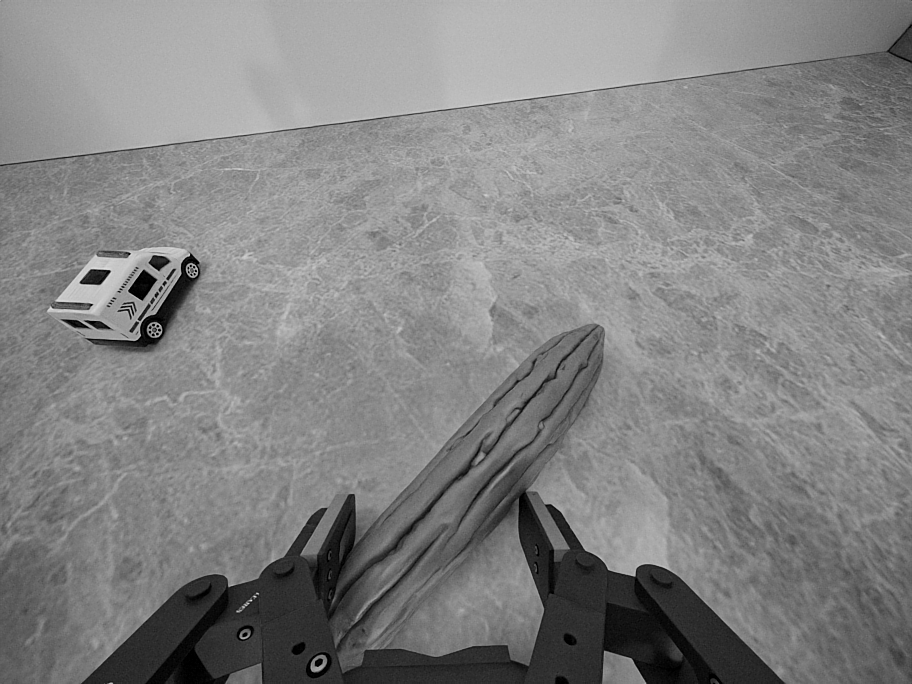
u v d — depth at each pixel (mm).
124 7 231
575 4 282
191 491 153
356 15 259
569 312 201
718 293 207
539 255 226
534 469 128
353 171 279
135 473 158
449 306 205
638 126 308
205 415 172
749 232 234
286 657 62
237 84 278
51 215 255
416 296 210
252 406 174
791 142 290
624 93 341
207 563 139
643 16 300
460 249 230
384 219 248
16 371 187
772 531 142
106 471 158
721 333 192
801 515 144
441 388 177
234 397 177
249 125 304
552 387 137
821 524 143
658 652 83
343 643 103
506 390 142
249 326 200
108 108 274
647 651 84
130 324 178
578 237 234
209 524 146
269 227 245
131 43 246
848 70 357
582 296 208
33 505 151
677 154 284
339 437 165
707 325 195
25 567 139
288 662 61
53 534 145
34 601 133
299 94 293
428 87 310
